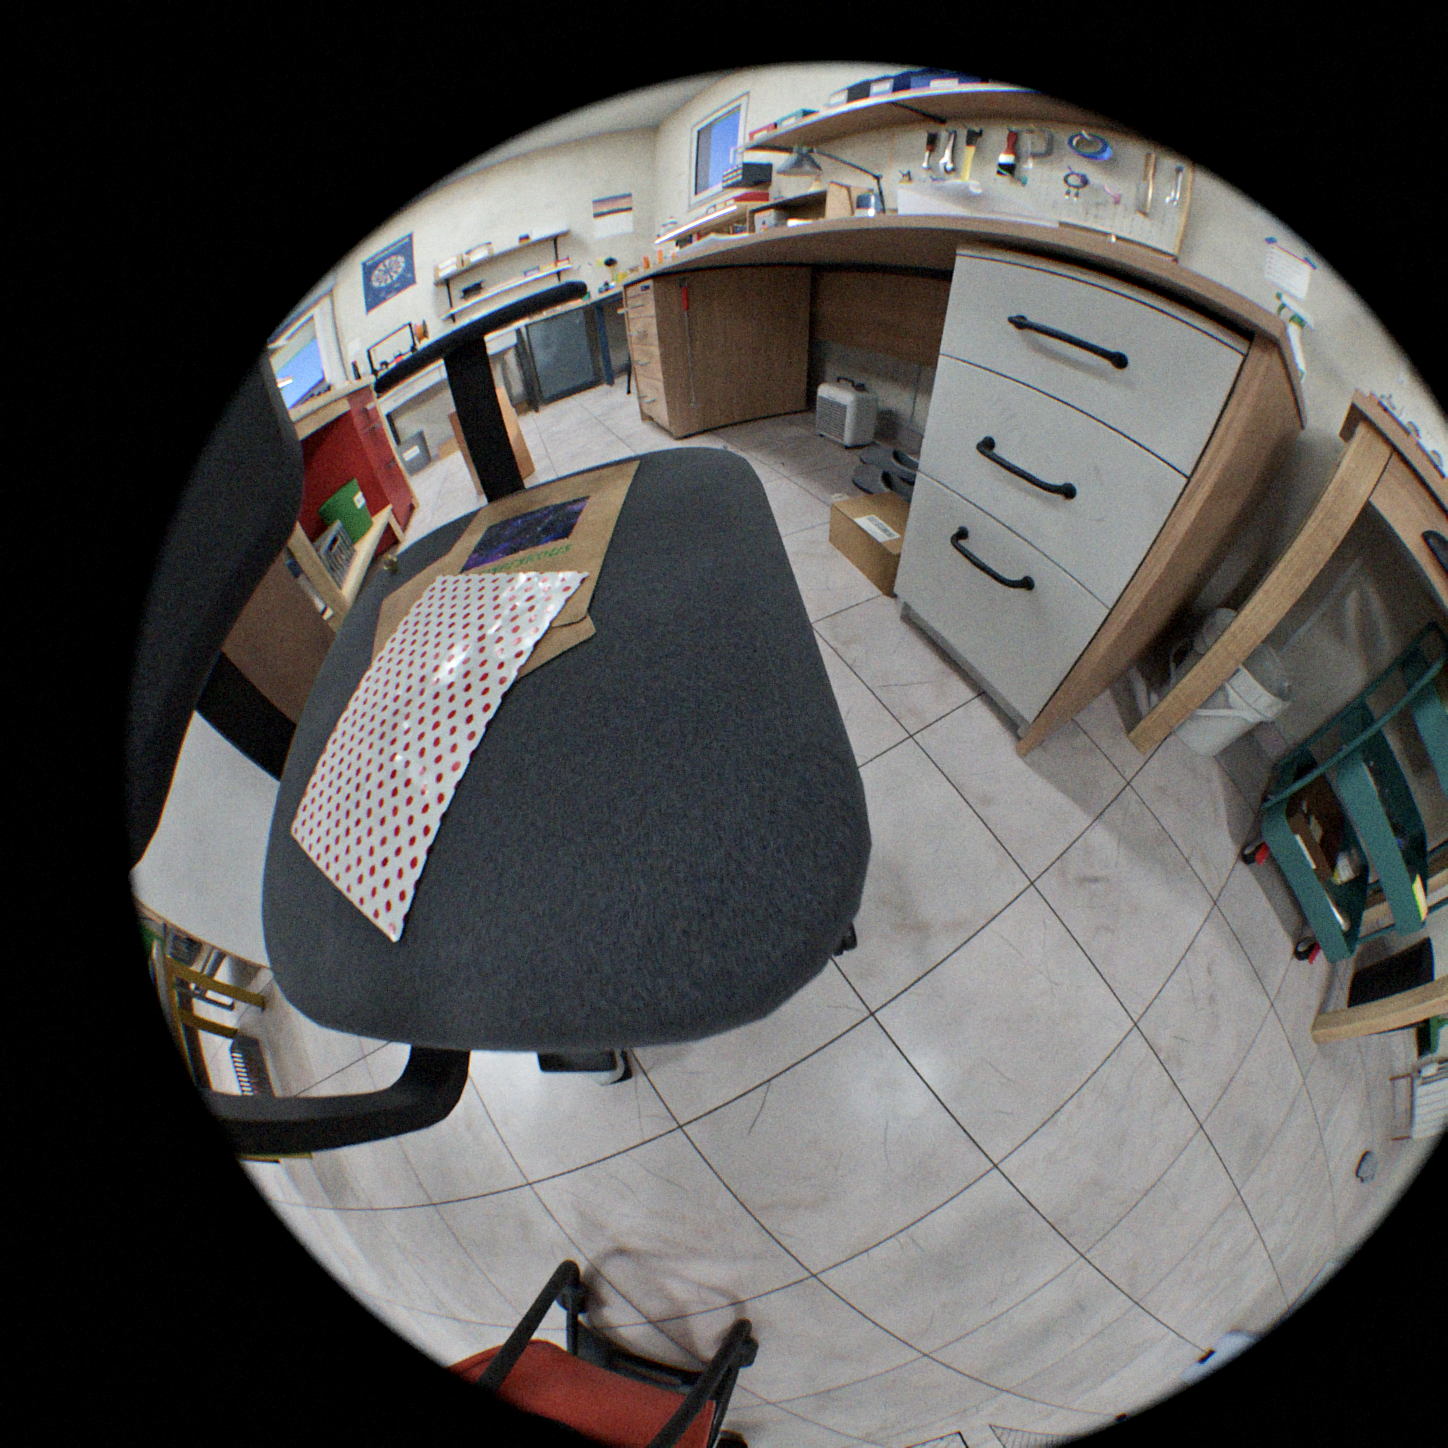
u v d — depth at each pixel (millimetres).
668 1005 129
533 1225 295
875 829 644
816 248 454
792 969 145
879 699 754
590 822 150
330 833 129
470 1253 208
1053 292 217
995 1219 368
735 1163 411
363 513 756
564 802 153
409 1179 253
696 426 1296
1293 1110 356
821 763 173
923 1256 341
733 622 200
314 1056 293
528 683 179
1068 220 295
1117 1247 301
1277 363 102
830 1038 505
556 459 1299
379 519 864
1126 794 697
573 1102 423
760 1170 409
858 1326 264
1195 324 136
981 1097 468
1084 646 496
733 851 150
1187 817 682
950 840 642
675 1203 369
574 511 253
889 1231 366
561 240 889
